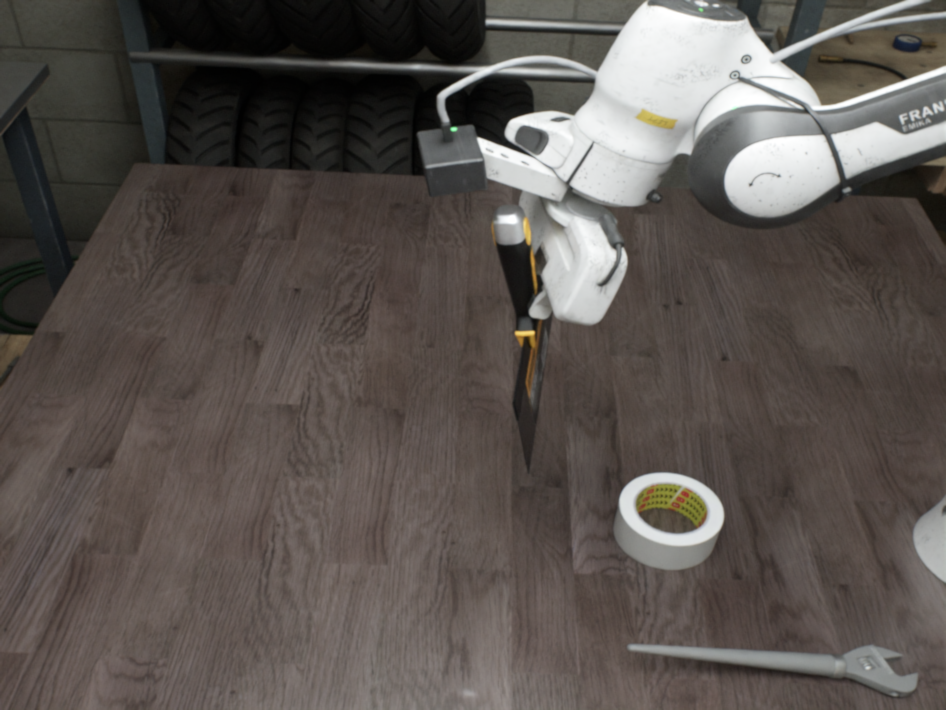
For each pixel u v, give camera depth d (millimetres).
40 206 1861
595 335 1431
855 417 1319
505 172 830
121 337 1384
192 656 1004
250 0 1646
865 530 1168
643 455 1249
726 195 719
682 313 1480
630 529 1099
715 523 1105
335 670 998
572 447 1254
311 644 1020
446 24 1663
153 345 1374
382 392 1319
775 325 1466
